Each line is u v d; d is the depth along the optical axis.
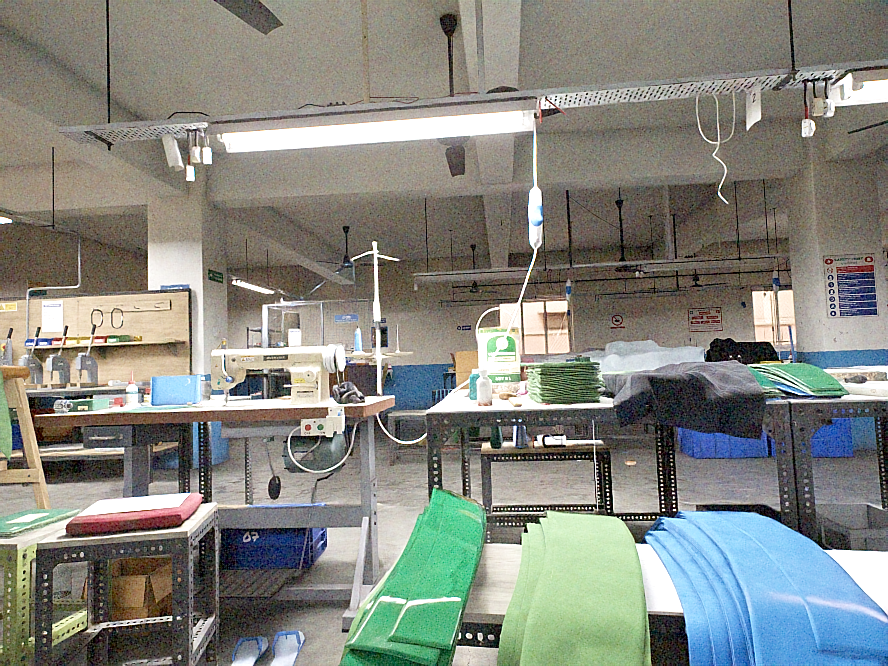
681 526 1.255
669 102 4.969
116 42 3.786
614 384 1.734
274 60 4.061
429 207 7.971
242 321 12.061
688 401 1.524
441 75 4.352
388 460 5.481
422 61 4.143
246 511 2.368
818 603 0.850
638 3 3.569
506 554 1.281
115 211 5.973
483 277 6.298
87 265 9.032
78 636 2.017
